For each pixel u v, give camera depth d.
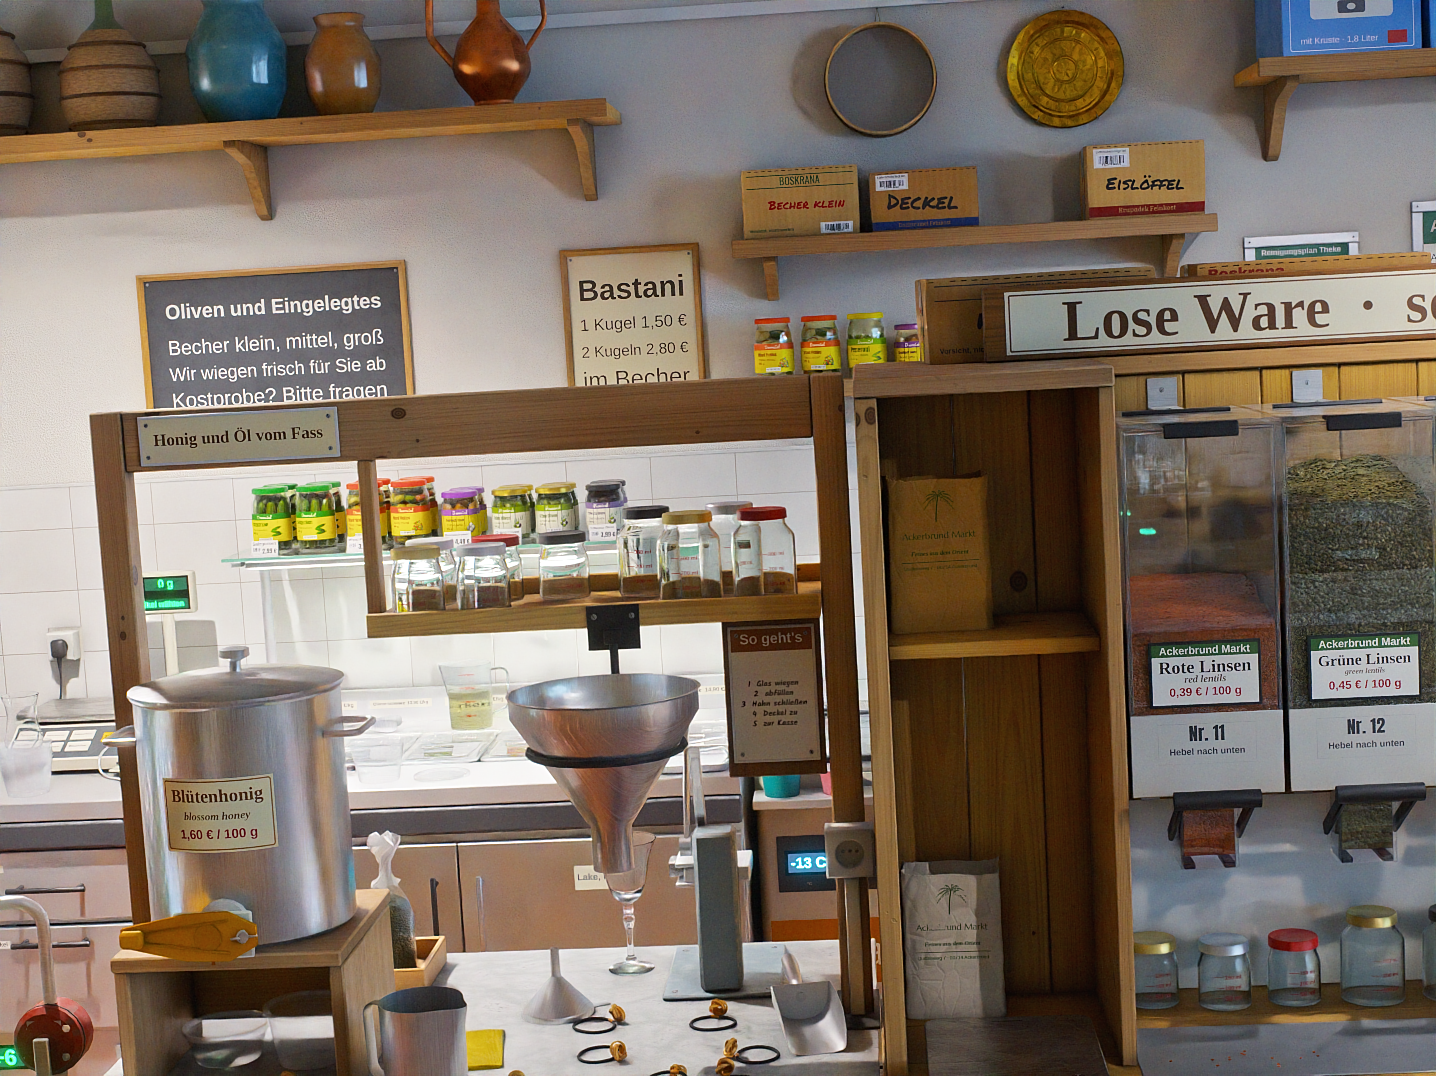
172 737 2.761
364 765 4.688
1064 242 5.009
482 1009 3.125
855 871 2.938
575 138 4.876
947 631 2.875
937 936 2.963
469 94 4.884
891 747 2.715
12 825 4.512
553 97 5.045
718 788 4.413
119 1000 2.787
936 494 2.858
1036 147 4.990
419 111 4.757
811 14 4.988
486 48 4.813
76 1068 4.596
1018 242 5.016
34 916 3.053
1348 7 4.642
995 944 2.955
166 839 2.789
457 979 3.274
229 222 5.123
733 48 5.008
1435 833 2.996
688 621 2.867
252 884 2.771
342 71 4.835
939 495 2.859
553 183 5.067
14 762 4.780
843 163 5.021
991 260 5.024
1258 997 2.987
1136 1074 2.723
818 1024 2.972
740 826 4.450
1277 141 4.896
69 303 5.168
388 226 5.101
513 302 5.103
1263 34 4.811
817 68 5.001
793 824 4.534
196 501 5.198
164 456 2.982
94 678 5.262
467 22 5.023
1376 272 2.922
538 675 5.193
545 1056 2.911
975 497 2.857
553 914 4.461
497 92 4.852
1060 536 2.988
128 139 4.803
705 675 5.143
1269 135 4.897
